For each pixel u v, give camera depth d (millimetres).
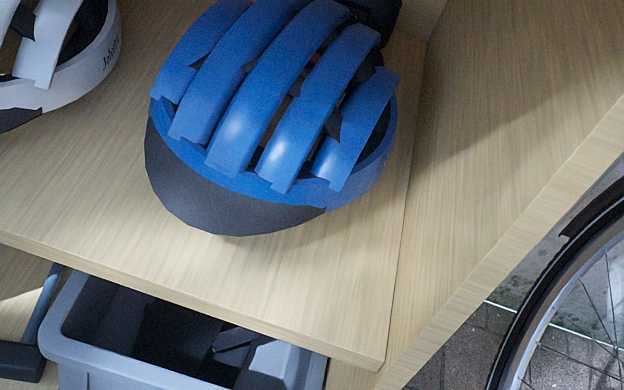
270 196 426
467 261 343
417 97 666
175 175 422
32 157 461
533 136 313
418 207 499
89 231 433
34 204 435
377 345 440
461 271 347
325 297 454
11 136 469
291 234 485
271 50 440
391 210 537
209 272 439
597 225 841
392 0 652
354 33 494
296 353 737
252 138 415
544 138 299
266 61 433
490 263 322
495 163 355
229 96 432
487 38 475
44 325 565
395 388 434
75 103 512
